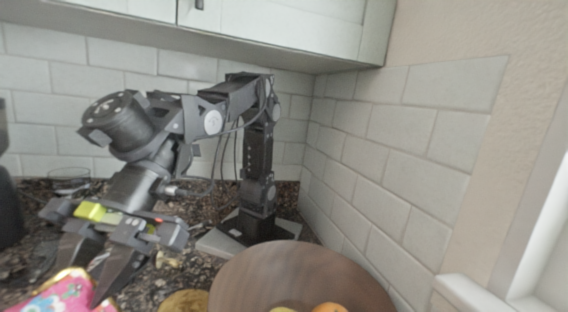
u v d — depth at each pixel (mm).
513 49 275
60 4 325
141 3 334
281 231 656
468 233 311
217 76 691
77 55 585
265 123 515
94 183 653
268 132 537
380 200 464
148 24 373
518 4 272
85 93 609
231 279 424
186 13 352
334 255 497
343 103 607
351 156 563
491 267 285
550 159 241
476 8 315
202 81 683
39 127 600
